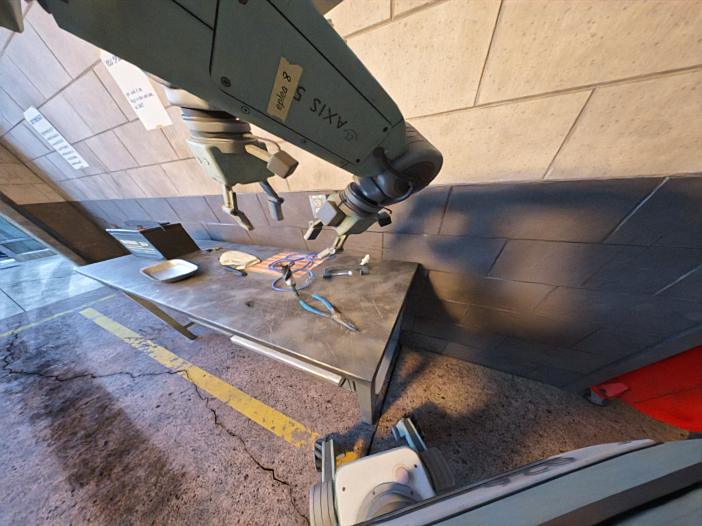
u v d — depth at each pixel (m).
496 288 0.695
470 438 0.779
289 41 0.086
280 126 0.120
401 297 0.515
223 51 0.083
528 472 0.099
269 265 0.756
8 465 0.785
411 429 0.639
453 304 0.828
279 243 1.005
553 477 0.089
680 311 0.525
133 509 0.656
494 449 0.744
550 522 0.051
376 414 0.874
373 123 0.136
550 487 0.080
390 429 0.822
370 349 0.364
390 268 0.683
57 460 0.791
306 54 0.092
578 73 0.339
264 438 0.819
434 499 0.107
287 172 0.205
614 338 0.652
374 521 0.100
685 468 0.059
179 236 0.924
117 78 0.702
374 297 0.523
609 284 0.547
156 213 1.303
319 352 0.365
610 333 0.645
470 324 0.871
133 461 0.774
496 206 0.523
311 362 0.362
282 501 0.653
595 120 0.366
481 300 0.757
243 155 0.215
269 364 1.155
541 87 0.364
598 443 0.742
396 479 0.465
